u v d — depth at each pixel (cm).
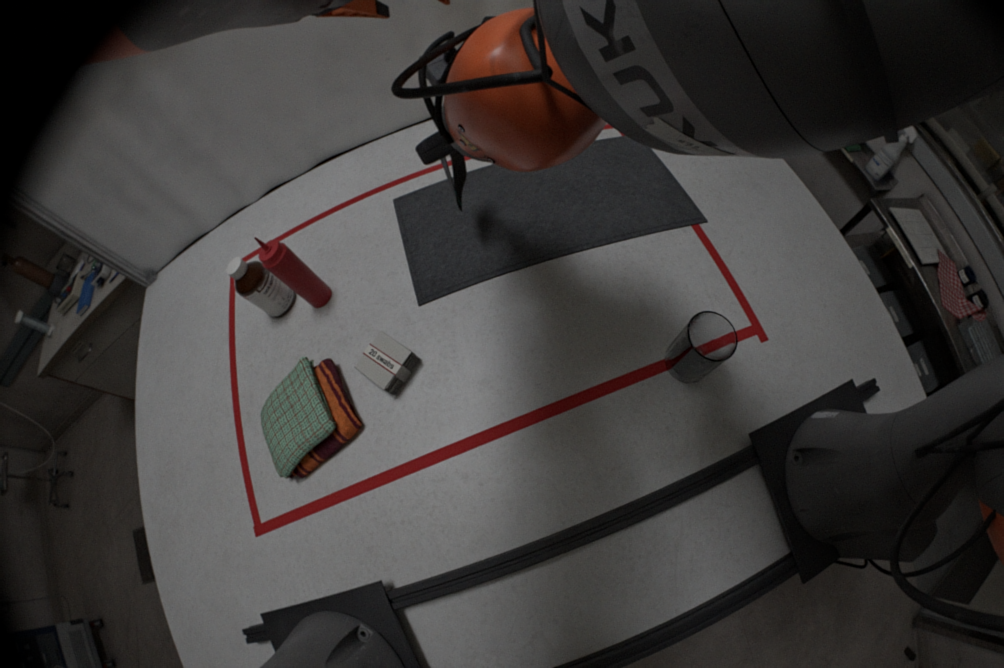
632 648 46.2
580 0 6.5
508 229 62.3
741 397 57.4
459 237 61.8
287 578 48.8
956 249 74.2
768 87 6.0
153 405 53.8
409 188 65.0
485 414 55.6
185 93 30.9
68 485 125.1
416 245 61.4
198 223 59.6
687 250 63.0
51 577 101.8
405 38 47.5
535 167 21.7
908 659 124.3
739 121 7.9
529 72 12.3
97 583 113.5
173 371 55.6
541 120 17.3
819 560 48.5
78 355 67.3
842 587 134.4
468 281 59.8
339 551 50.4
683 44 6.1
